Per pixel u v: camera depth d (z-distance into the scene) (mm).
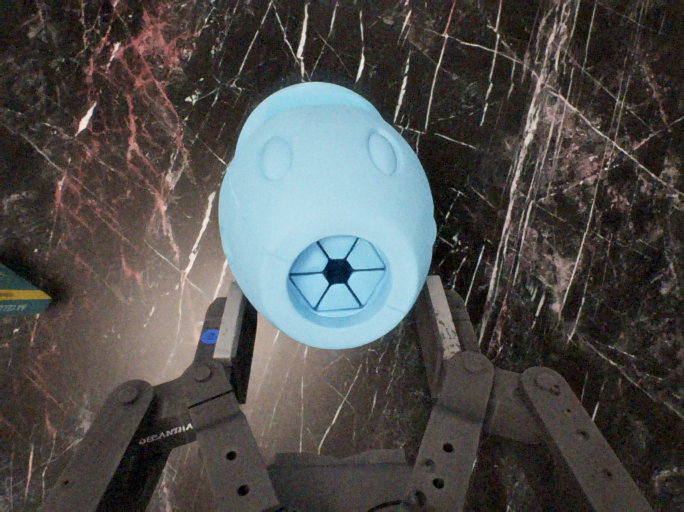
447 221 419
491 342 410
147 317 418
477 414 127
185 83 434
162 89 434
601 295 411
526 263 415
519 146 423
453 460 111
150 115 432
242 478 109
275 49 435
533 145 423
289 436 407
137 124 432
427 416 406
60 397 414
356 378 410
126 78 436
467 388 133
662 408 403
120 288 420
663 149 420
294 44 435
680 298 410
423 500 103
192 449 408
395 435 405
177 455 408
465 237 418
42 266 423
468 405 129
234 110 431
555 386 131
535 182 420
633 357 406
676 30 428
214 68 435
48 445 411
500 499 400
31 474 409
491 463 402
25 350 418
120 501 119
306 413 408
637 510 107
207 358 150
